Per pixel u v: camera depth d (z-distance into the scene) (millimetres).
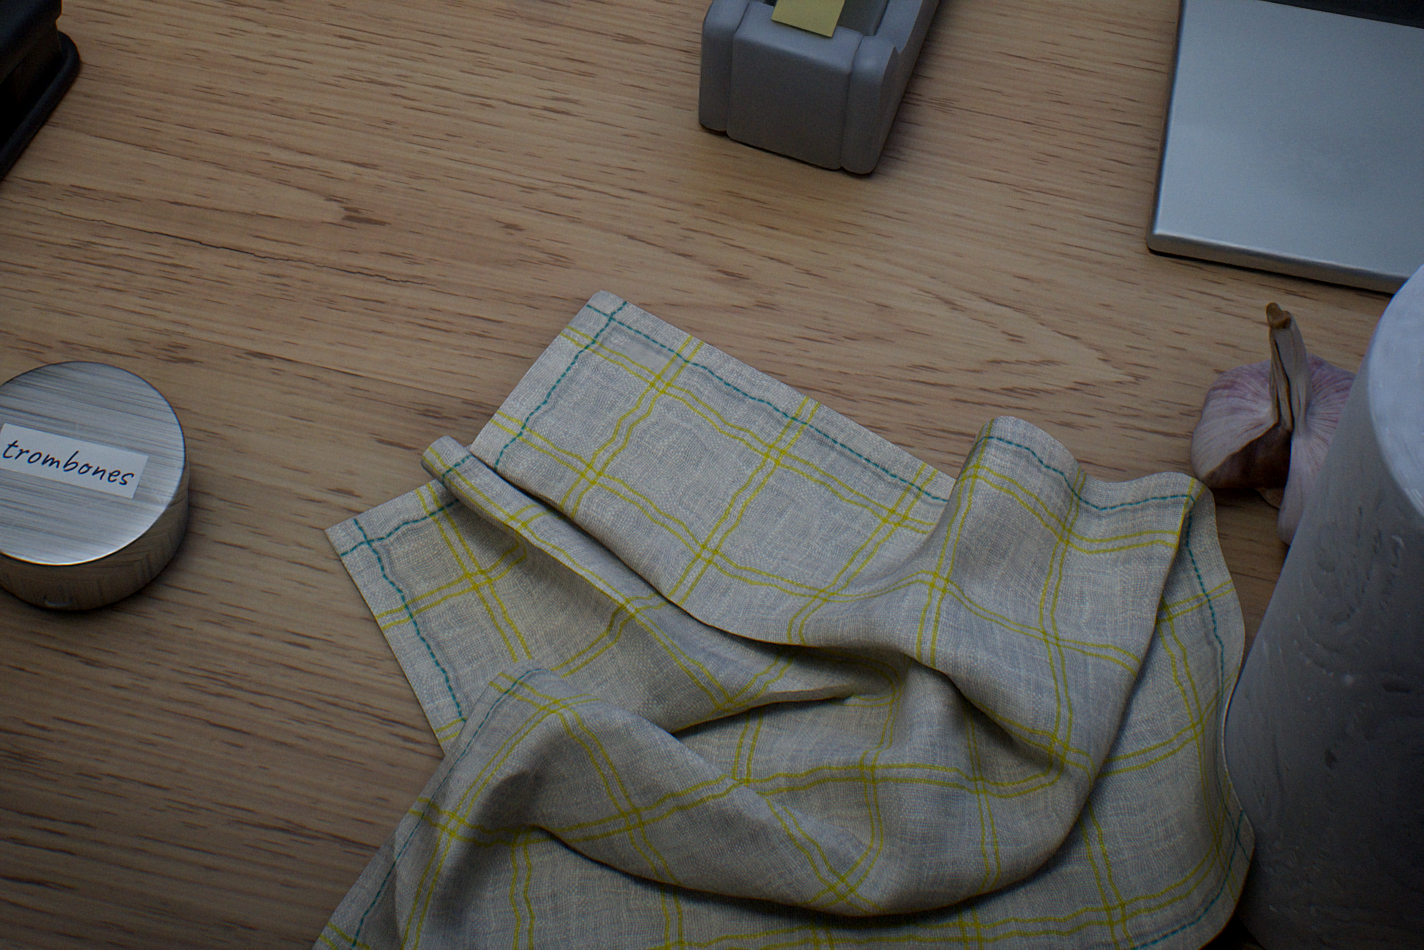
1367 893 784
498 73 1010
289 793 865
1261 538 917
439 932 825
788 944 841
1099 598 894
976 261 972
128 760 869
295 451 927
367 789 866
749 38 953
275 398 938
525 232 974
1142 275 970
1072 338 956
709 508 913
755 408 938
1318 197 975
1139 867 855
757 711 876
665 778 834
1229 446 899
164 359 945
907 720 850
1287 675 765
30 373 905
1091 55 1019
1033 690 850
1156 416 941
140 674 885
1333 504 714
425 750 873
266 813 861
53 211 975
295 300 958
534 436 916
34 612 895
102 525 876
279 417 934
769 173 989
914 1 990
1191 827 855
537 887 849
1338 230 968
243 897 847
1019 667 855
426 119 999
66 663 886
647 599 888
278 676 885
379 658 889
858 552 901
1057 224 980
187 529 912
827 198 984
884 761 841
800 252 972
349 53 1013
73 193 979
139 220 974
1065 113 1005
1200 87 999
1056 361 951
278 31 1018
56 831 857
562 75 1010
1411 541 675
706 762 833
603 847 845
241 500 918
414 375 944
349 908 843
